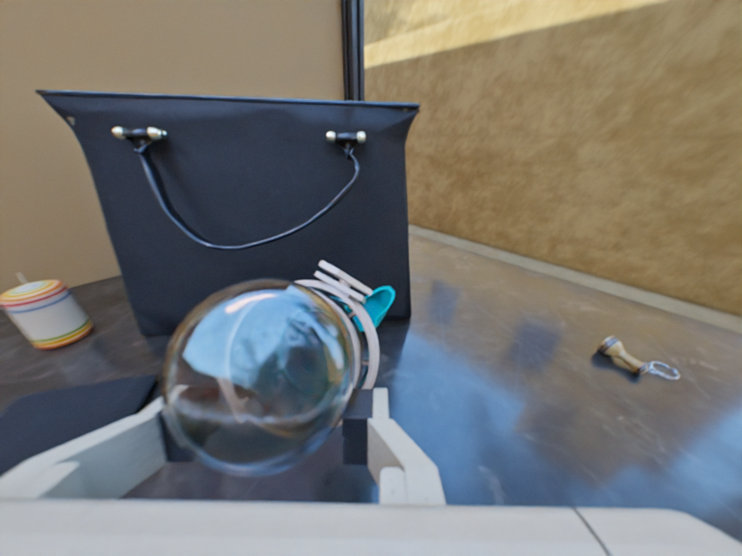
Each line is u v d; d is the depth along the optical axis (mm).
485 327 367
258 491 191
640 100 1905
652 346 338
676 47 1721
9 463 193
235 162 262
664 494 196
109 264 466
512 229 2846
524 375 293
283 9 517
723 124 1694
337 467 206
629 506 189
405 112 261
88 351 311
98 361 297
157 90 433
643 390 278
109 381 259
